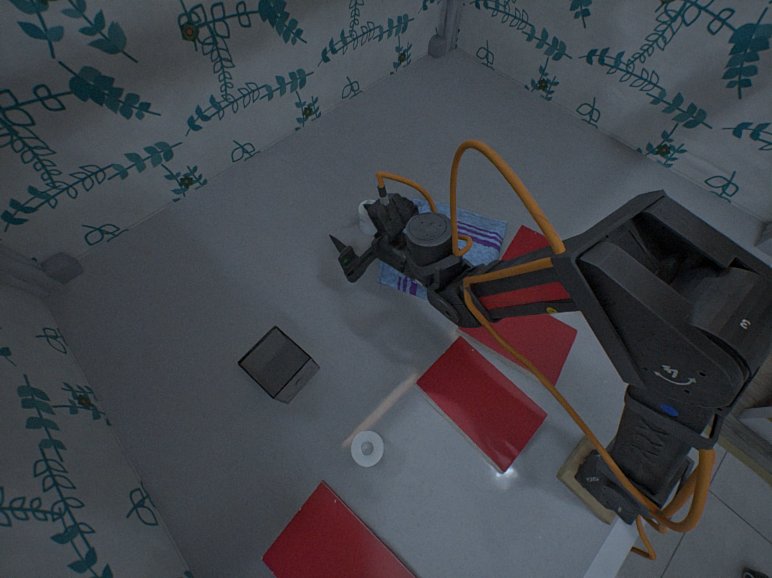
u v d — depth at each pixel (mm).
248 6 551
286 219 675
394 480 473
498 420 494
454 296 403
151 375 536
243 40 580
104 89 492
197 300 595
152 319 578
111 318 579
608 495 376
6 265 520
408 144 773
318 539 430
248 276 617
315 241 652
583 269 205
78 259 631
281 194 704
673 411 239
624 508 364
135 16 463
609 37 673
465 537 444
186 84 563
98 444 452
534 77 832
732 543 1056
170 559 413
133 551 377
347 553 423
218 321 577
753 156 627
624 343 215
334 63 741
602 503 442
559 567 430
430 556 435
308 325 575
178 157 636
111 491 412
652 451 288
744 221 679
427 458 485
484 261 603
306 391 526
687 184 722
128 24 463
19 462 340
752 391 1264
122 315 582
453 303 417
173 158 630
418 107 831
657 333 191
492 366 529
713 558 1039
